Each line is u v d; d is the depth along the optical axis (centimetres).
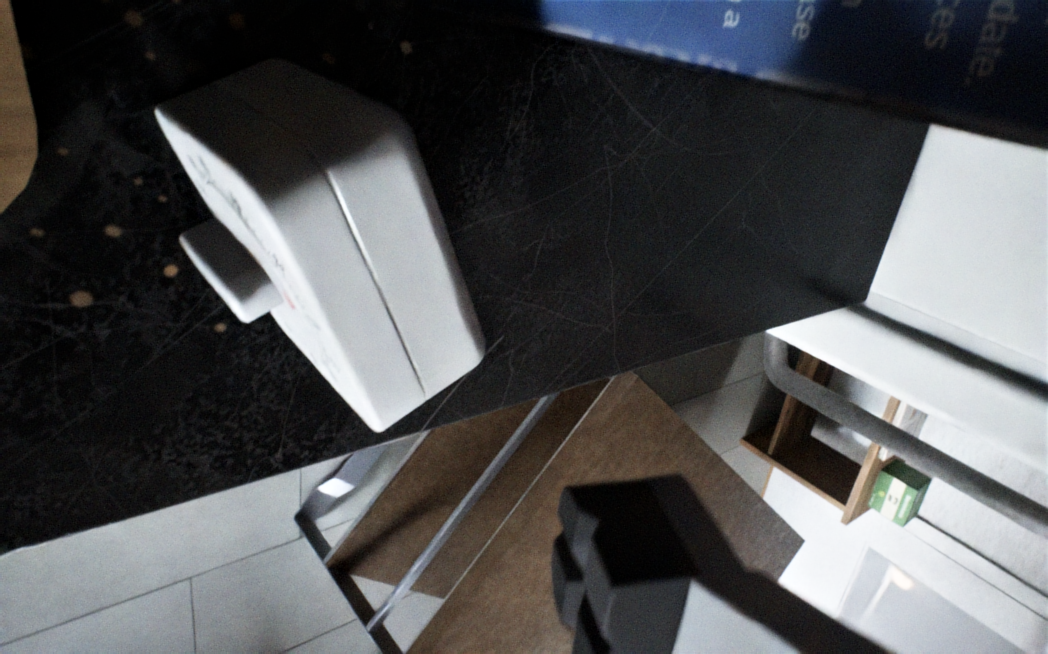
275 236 11.8
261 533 135.3
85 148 15.2
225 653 141.7
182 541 125.0
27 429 16.7
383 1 18.0
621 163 25.8
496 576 112.4
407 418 24.3
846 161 36.2
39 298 15.8
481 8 16.5
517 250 24.3
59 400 16.9
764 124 30.4
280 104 13.6
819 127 33.3
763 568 190.3
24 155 13.1
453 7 17.3
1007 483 215.6
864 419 53.9
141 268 16.9
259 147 12.1
